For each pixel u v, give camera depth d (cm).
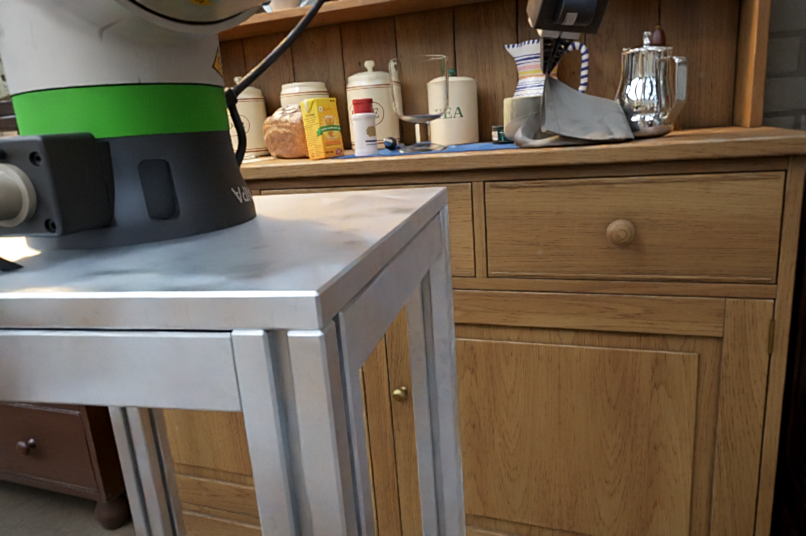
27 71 33.7
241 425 122.0
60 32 32.7
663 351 87.5
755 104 97.6
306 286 22.4
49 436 139.3
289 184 102.6
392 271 33.6
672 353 87.0
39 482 145.6
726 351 83.9
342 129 142.3
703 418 88.3
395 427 107.8
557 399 95.3
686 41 112.1
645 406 90.5
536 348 94.4
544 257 89.8
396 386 105.4
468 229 93.0
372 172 94.3
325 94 133.9
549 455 98.5
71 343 25.0
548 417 96.7
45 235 31.3
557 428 96.7
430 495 58.3
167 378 24.3
